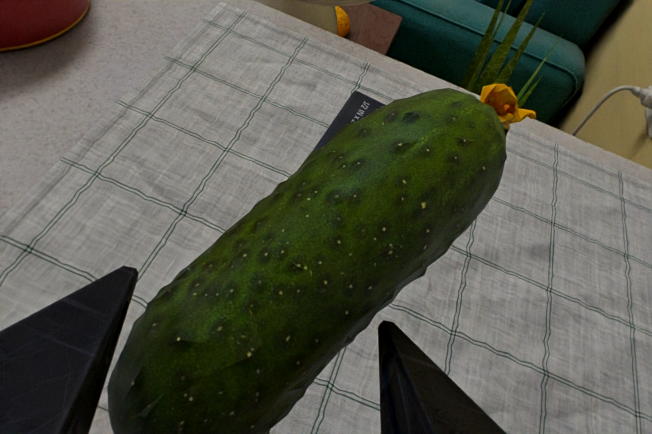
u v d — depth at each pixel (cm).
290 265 11.0
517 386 28.6
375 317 29.1
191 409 10.3
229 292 10.9
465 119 12.7
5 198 28.3
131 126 33.4
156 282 27.3
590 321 32.5
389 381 11.9
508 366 29.2
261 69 40.0
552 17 95.1
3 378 7.3
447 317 30.2
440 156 12.1
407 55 98.7
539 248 35.3
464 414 10.4
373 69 43.4
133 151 32.2
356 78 42.1
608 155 44.1
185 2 43.2
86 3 38.8
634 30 83.5
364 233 11.3
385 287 12.0
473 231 34.9
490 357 29.3
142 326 11.6
